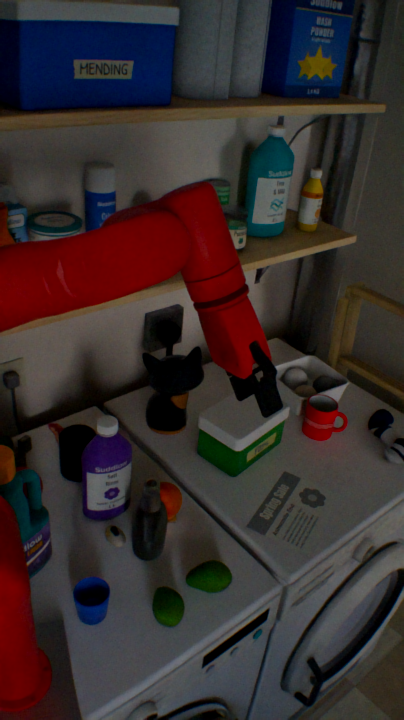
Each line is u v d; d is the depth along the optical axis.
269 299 1.997
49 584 1.089
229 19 1.153
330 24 1.358
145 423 1.521
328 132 1.715
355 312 1.785
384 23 1.684
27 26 0.873
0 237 1.072
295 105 1.286
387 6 1.656
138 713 0.955
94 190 1.225
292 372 1.677
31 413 1.538
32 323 1.093
